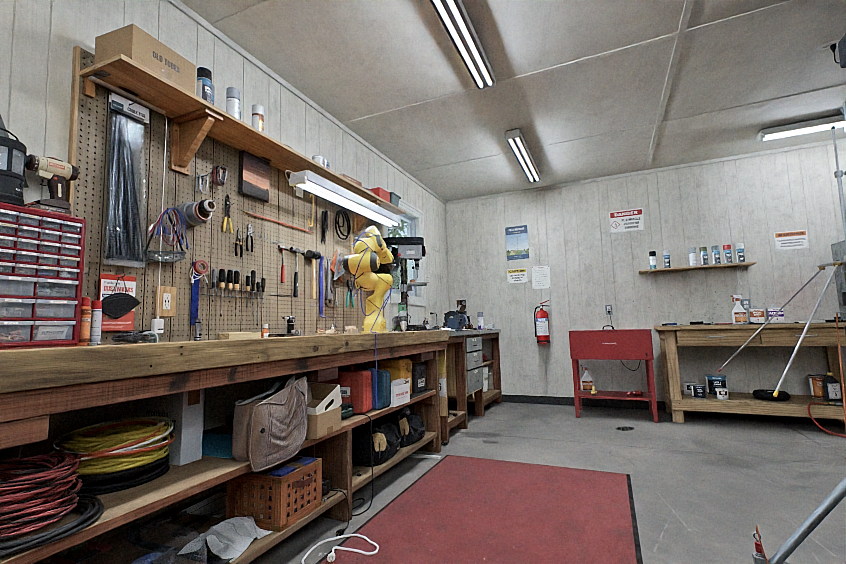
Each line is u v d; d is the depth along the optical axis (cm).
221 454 165.0
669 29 247.6
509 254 526.1
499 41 252.0
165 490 130.1
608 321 474.1
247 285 237.3
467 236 550.9
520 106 326.4
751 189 432.5
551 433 361.1
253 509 172.5
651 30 247.7
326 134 326.9
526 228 520.4
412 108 324.5
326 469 213.3
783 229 419.3
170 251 194.3
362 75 281.3
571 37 250.8
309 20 231.3
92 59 176.5
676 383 394.6
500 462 286.4
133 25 168.2
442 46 254.8
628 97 319.1
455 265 554.0
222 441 184.7
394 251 378.4
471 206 552.3
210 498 203.1
